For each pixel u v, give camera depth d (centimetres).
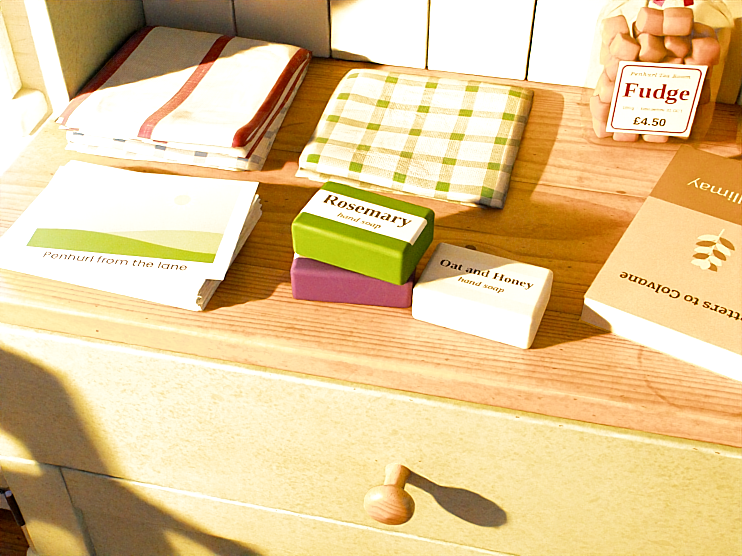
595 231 68.9
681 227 65.8
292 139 77.4
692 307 60.0
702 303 60.3
